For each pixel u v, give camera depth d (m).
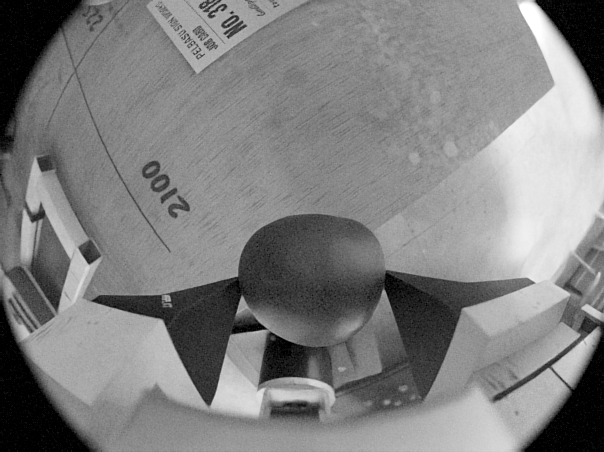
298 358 0.228
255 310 0.080
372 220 0.150
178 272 0.163
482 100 0.119
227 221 0.149
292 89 0.123
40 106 0.102
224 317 0.076
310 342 0.078
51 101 0.103
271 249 0.079
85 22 0.080
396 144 0.133
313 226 0.082
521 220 0.978
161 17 0.093
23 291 0.126
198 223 0.150
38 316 0.136
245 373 0.310
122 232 0.152
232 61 0.115
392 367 1.068
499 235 1.007
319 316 0.071
